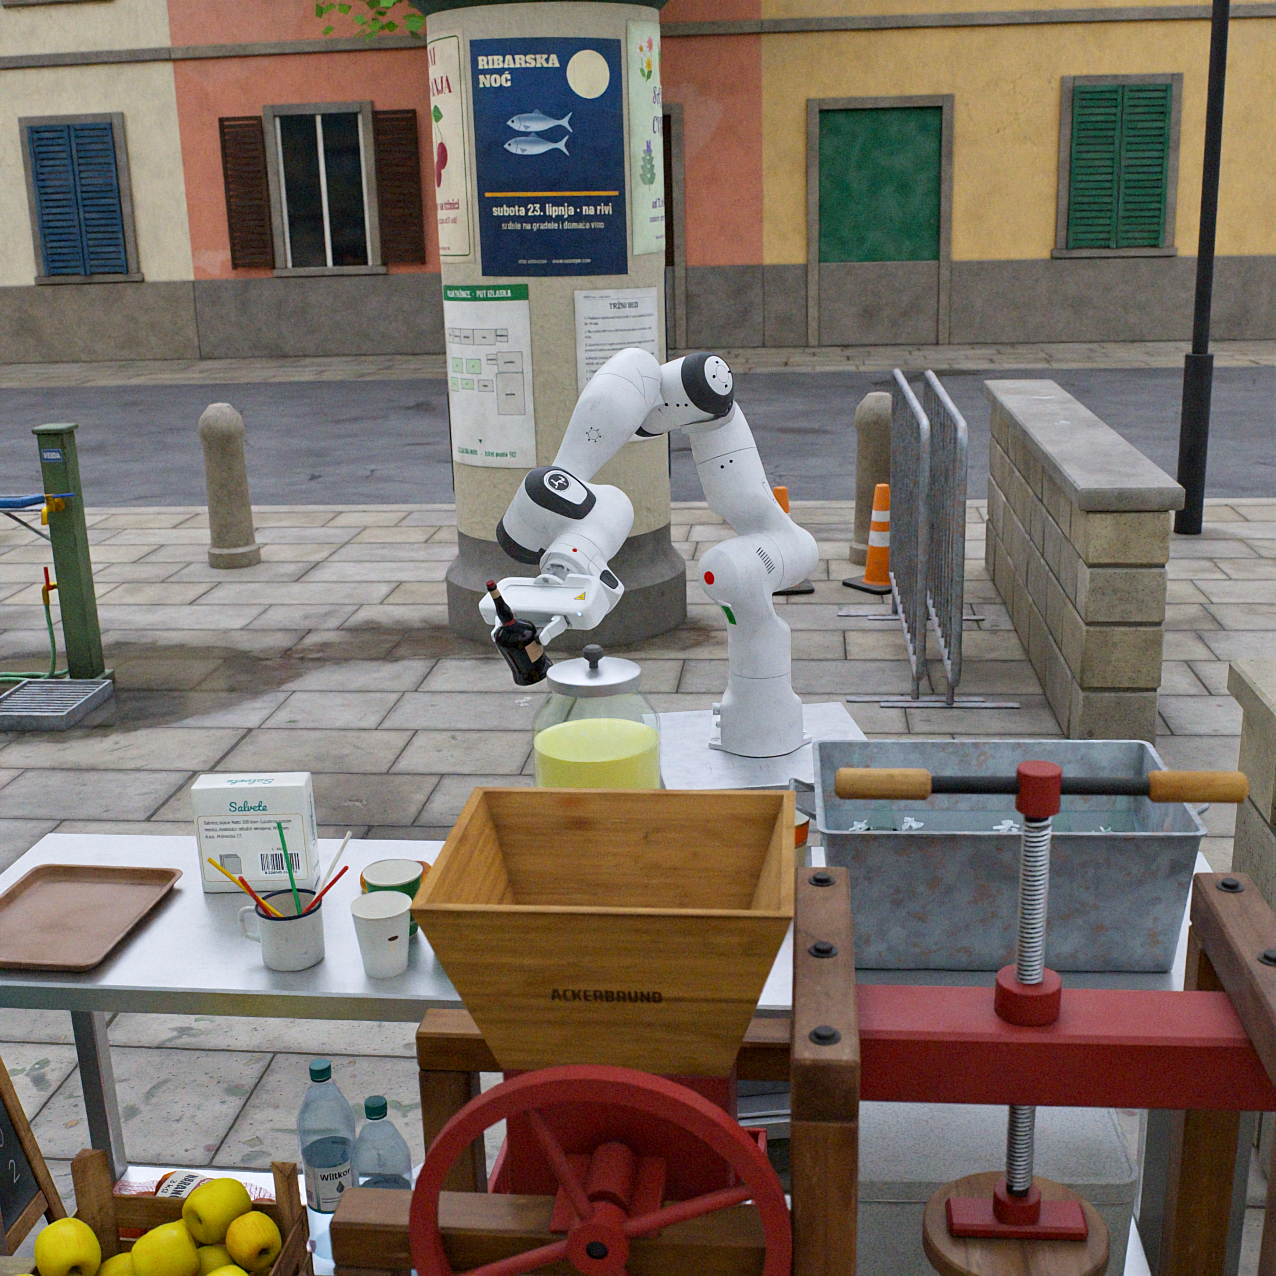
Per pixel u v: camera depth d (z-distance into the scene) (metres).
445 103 5.797
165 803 4.711
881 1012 1.518
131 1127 3.058
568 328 5.854
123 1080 3.225
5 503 5.612
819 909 1.605
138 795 4.780
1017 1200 1.556
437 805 4.635
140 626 6.684
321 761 5.023
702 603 6.771
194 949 2.072
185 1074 3.242
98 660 5.834
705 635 6.292
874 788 1.449
